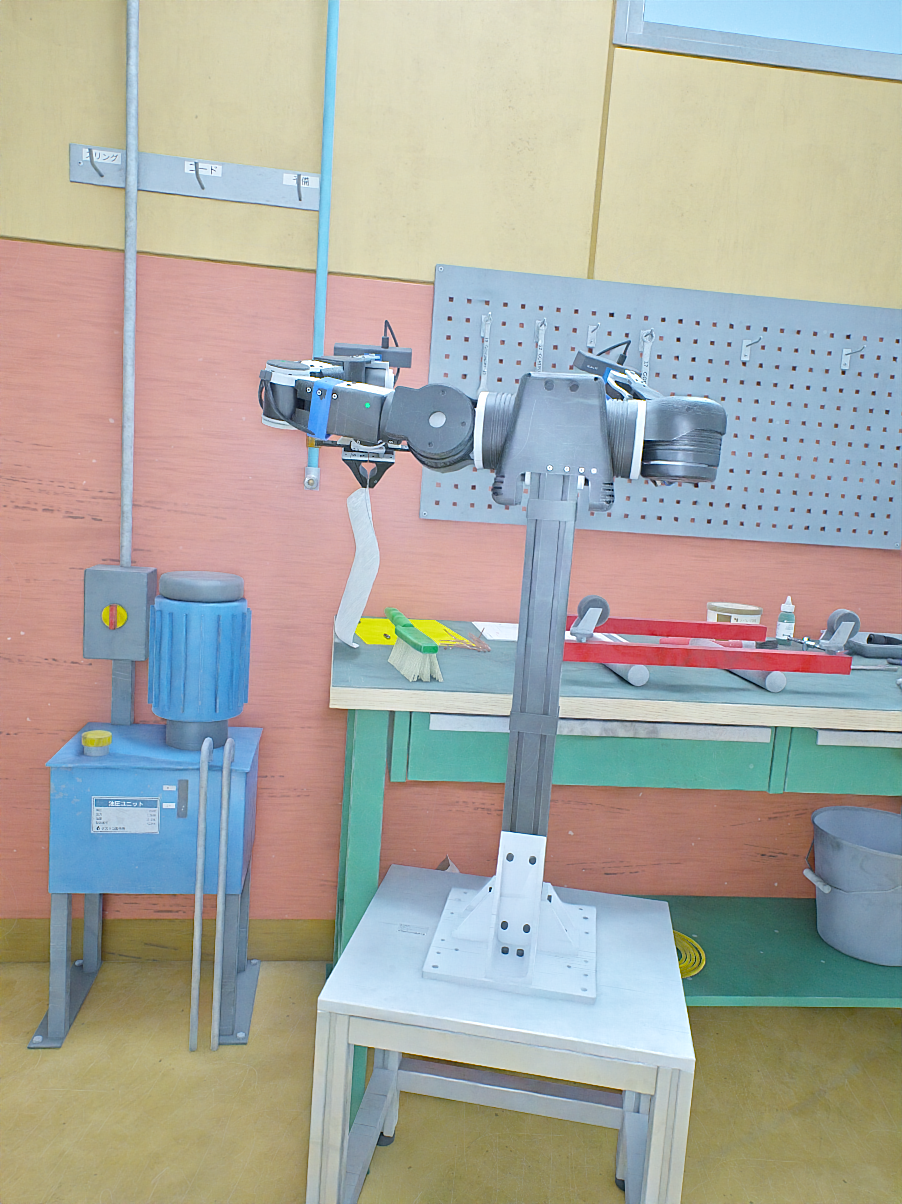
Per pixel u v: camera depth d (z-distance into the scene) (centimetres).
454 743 139.0
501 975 115.2
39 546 187.2
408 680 137.0
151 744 179.8
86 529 187.8
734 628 177.3
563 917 128.0
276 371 122.0
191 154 180.0
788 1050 187.7
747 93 191.1
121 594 180.4
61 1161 145.0
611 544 201.7
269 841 202.3
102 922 200.4
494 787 206.8
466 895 138.2
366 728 137.0
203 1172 144.5
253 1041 177.6
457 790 205.8
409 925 129.7
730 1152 157.4
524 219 189.4
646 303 193.1
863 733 143.2
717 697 140.9
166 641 172.9
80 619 190.4
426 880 144.7
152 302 182.9
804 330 198.0
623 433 111.2
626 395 144.8
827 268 198.5
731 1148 158.4
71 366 182.9
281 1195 141.1
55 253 179.5
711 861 216.0
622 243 192.5
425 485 193.1
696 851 215.2
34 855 196.5
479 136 185.9
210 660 173.3
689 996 169.4
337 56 180.6
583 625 142.3
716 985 173.8
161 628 173.5
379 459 148.6
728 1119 165.6
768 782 146.9
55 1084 162.2
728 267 195.9
